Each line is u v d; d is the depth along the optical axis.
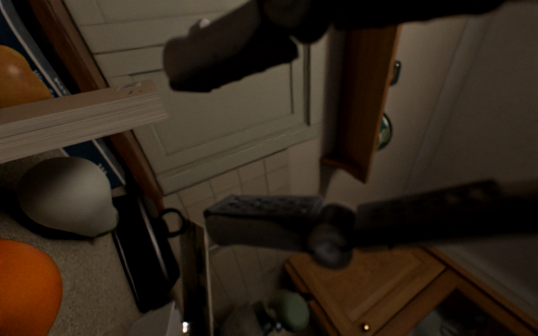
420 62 1.064
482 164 1.304
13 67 0.199
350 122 0.898
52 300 0.123
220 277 1.073
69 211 0.220
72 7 0.424
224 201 0.075
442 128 1.416
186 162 0.702
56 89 0.303
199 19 0.515
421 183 1.694
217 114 0.685
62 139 0.134
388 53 0.657
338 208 0.061
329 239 0.051
